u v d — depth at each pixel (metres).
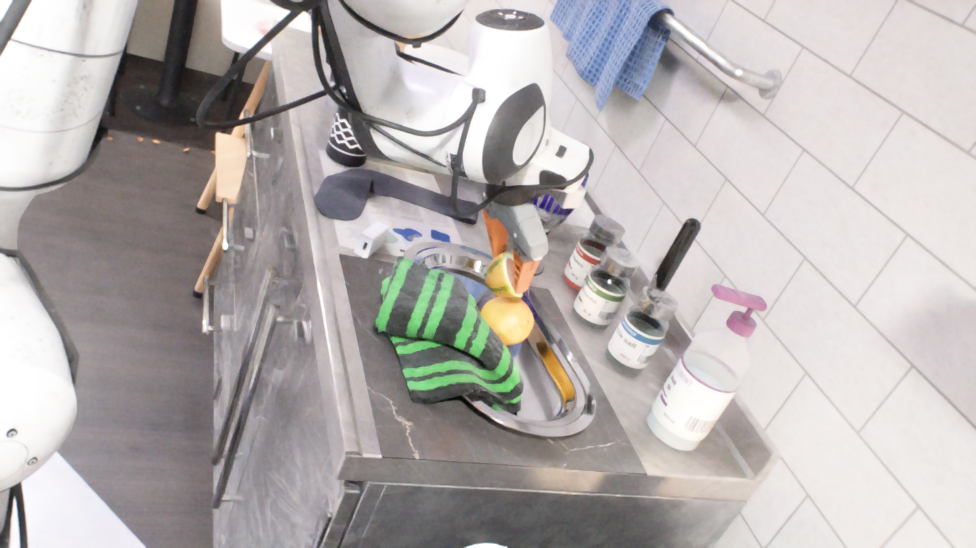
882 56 1.002
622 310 1.316
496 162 0.760
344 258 1.133
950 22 0.925
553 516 0.991
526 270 0.971
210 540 1.744
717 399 1.009
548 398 1.037
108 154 2.842
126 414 1.938
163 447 1.898
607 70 1.414
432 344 0.988
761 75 1.152
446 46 2.470
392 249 1.205
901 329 0.919
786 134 1.127
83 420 1.879
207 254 2.576
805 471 1.009
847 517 0.945
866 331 0.960
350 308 1.044
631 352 1.146
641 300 1.129
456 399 0.969
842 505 0.953
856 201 1.002
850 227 1.004
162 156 2.963
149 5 3.482
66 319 2.121
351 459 0.841
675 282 1.296
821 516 0.977
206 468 1.894
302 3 0.474
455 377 0.954
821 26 1.100
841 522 0.951
